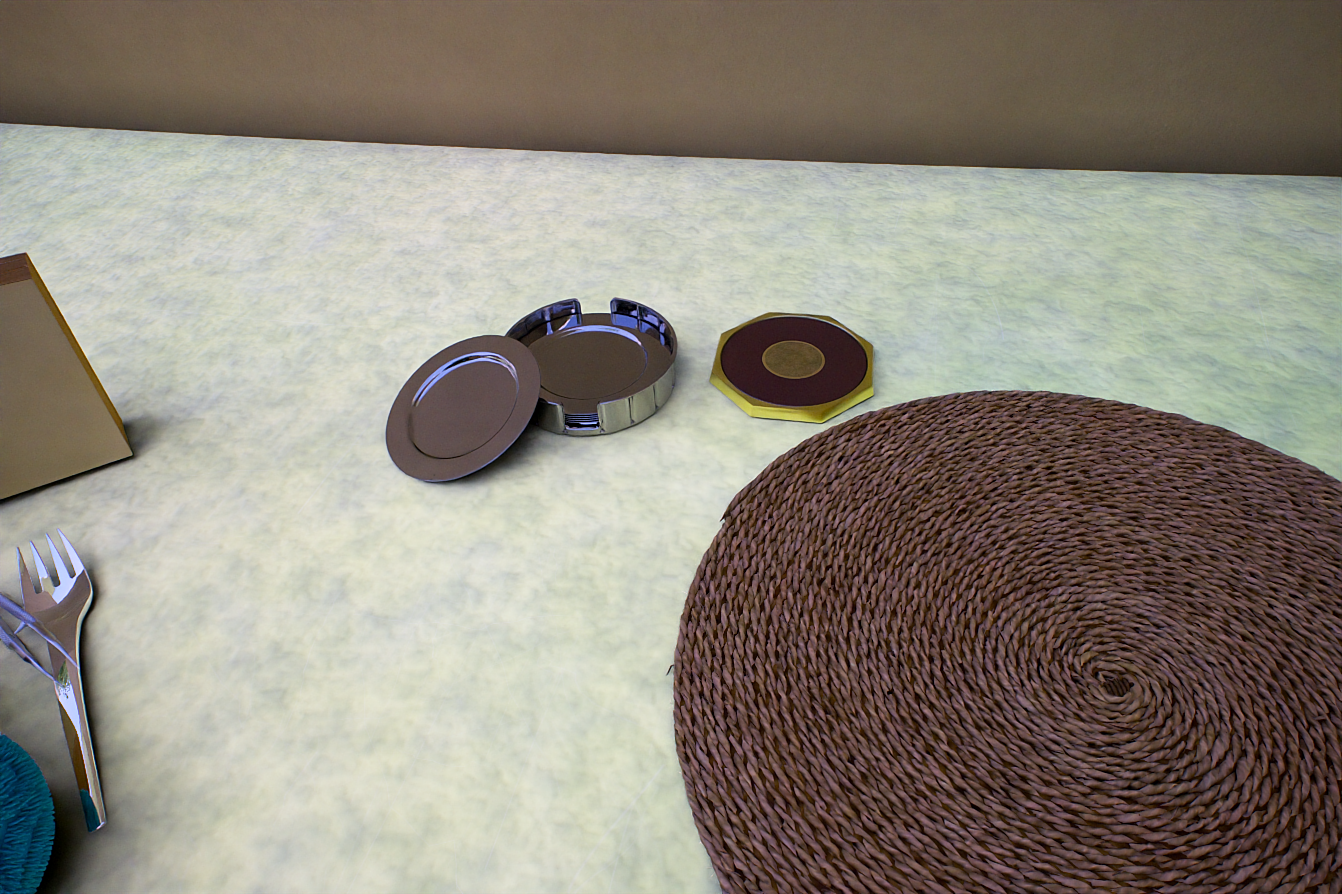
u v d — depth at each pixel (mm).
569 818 345
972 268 615
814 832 335
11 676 404
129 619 424
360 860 337
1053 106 681
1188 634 391
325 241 676
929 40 663
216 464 500
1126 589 408
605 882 327
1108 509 444
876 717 366
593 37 703
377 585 432
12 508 481
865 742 359
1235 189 678
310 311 608
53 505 481
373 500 474
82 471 492
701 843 336
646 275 626
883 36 667
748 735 363
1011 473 466
